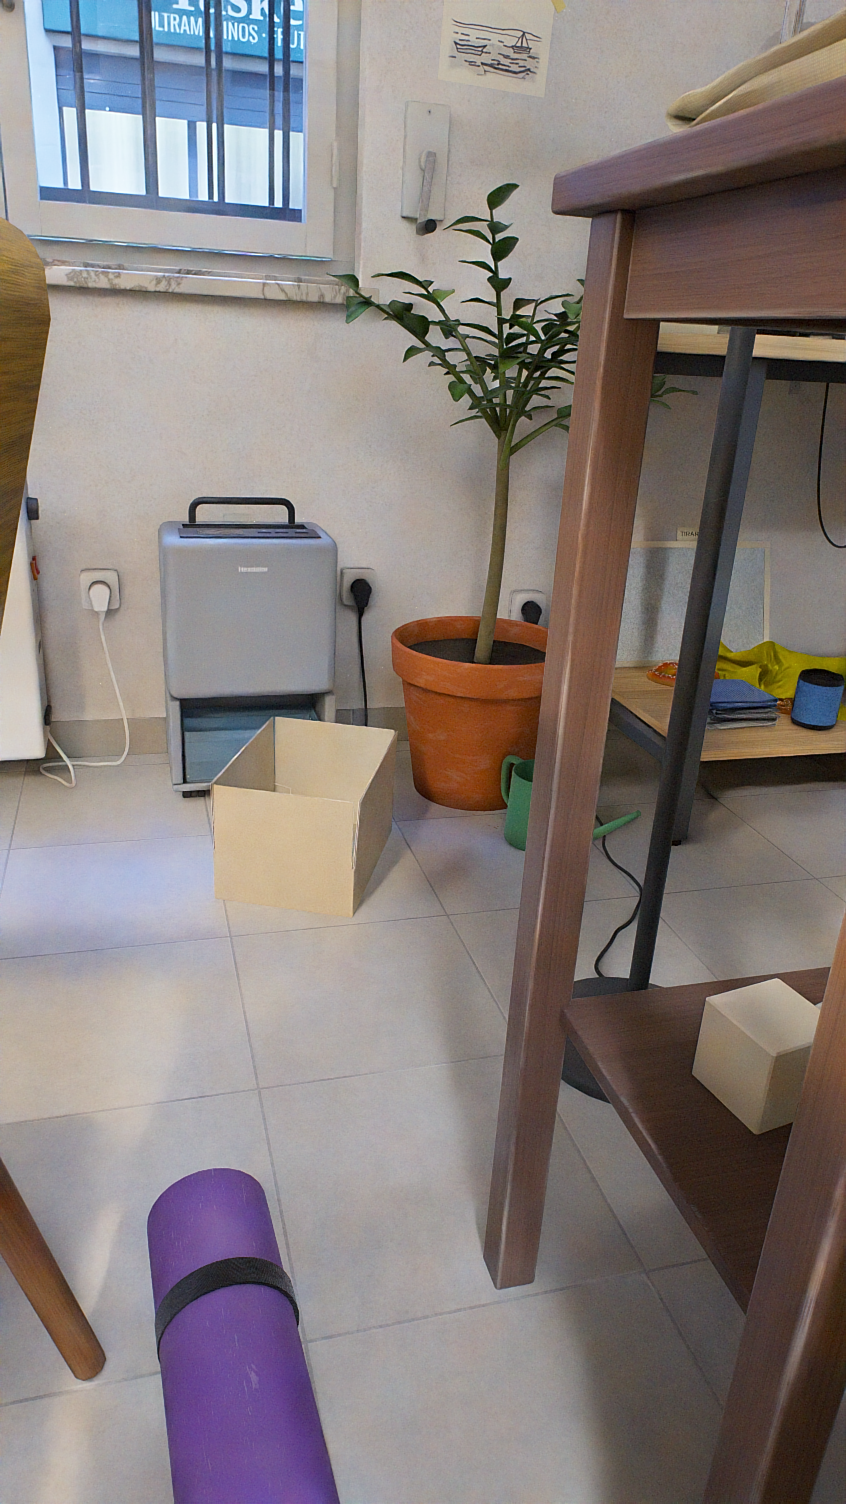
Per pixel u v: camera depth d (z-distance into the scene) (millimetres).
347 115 1793
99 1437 802
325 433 1940
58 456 1832
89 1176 1046
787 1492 540
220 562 1712
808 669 1924
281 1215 1013
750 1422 535
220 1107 1149
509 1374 869
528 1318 920
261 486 1946
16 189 1681
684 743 1128
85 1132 1102
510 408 1674
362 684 2155
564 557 706
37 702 1764
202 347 1827
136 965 1395
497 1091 1198
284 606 1770
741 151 451
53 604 1927
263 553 1726
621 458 666
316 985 1374
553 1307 932
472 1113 1161
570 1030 816
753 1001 734
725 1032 721
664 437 2125
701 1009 839
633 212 611
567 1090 1206
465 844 1783
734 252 514
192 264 1817
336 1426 820
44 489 1846
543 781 765
